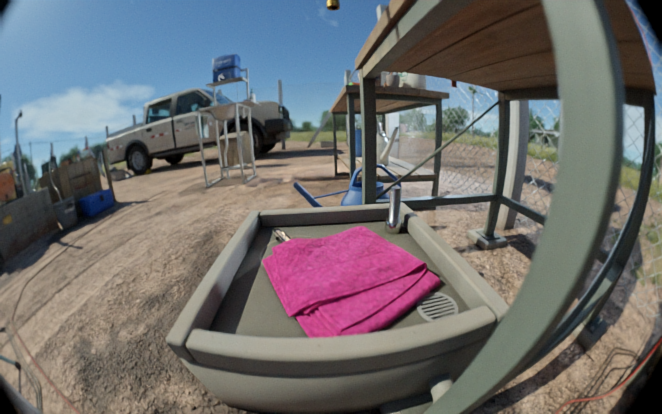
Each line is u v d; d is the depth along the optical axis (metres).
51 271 0.458
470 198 0.689
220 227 1.081
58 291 0.372
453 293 0.300
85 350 0.233
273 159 3.937
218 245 0.892
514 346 0.091
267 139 4.462
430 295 0.306
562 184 0.070
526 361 0.088
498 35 0.214
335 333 0.236
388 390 0.225
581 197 0.056
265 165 3.235
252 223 0.538
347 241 0.449
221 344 0.191
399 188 0.500
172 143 3.840
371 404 0.247
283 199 1.510
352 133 1.056
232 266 0.378
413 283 0.317
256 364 0.185
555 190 0.076
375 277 0.334
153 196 1.856
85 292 0.441
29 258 0.450
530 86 0.407
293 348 0.195
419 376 0.215
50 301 0.300
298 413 0.255
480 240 0.742
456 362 0.213
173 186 2.259
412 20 0.213
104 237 0.910
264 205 1.403
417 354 0.189
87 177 1.401
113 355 0.272
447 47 0.334
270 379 0.198
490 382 0.101
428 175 1.116
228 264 0.362
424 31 0.226
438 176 1.142
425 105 1.154
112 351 0.281
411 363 0.200
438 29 0.262
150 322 0.424
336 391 0.215
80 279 0.496
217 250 0.850
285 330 0.265
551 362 0.194
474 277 0.269
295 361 0.183
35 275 0.363
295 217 0.597
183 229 1.058
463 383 0.137
